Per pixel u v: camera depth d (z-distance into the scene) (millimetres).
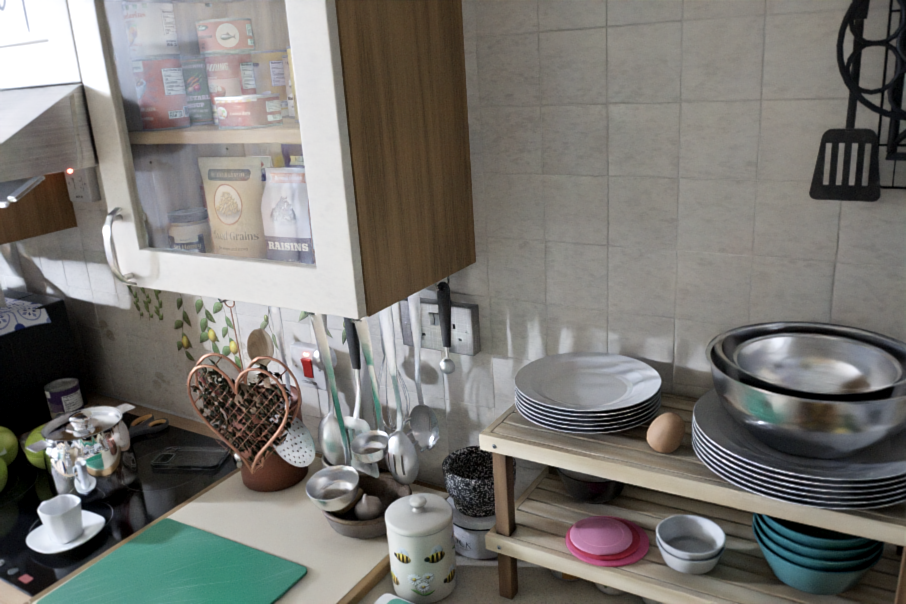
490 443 1038
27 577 1233
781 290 1004
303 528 1301
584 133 1083
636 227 1084
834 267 961
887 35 845
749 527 1067
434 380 1365
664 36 987
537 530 1102
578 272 1153
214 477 1512
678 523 1026
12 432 1615
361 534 1244
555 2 1048
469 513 1205
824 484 776
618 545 1023
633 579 981
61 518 1289
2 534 1359
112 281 1798
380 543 1247
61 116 1129
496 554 1215
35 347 1743
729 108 971
